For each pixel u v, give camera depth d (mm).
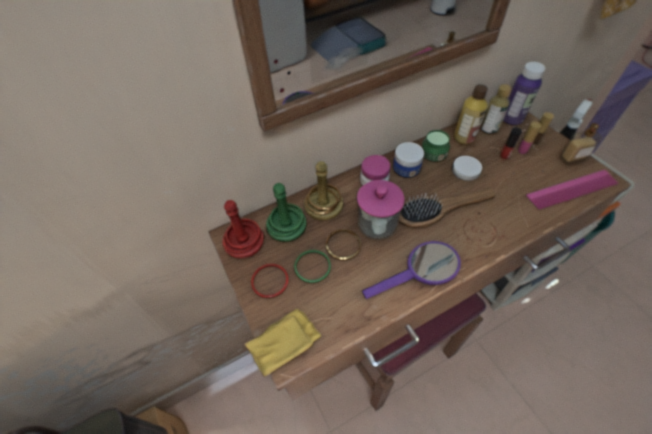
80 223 595
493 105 820
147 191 614
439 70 751
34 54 411
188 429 1246
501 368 1313
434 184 794
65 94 454
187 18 461
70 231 596
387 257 695
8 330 682
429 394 1275
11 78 416
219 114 578
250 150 660
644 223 1638
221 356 1218
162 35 460
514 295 1416
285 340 605
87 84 458
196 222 722
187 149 595
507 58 832
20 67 413
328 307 642
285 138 680
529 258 760
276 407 1274
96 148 521
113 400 1073
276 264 691
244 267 697
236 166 670
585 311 1419
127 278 739
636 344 1339
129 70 470
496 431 1201
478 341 1373
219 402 1292
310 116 672
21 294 638
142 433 850
